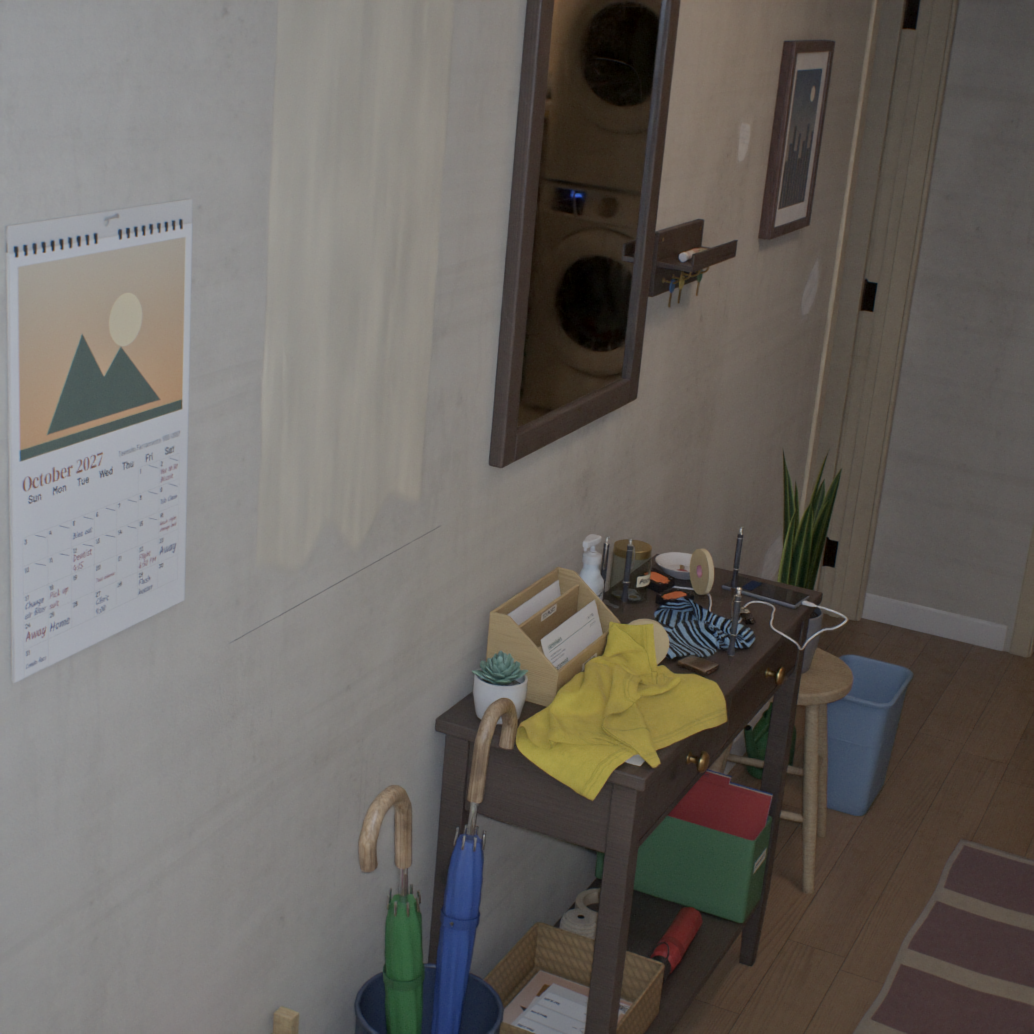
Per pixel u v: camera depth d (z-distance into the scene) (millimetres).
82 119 1613
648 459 3299
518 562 2814
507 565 2774
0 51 1497
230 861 2159
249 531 2036
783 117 3558
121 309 1718
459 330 2435
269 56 1869
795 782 4331
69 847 1838
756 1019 3340
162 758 1967
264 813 2213
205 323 1865
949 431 5222
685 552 3644
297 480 2111
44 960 1840
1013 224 4991
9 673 1686
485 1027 2565
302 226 2000
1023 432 5128
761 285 3743
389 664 2455
